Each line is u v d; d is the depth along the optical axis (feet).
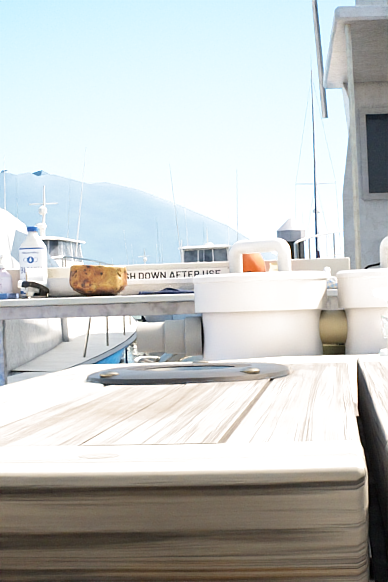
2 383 14.911
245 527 0.905
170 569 0.910
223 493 0.902
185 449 1.028
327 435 1.115
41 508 0.920
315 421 1.248
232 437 1.127
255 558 0.904
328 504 0.899
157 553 0.911
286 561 0.902
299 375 2.012
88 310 13.157
